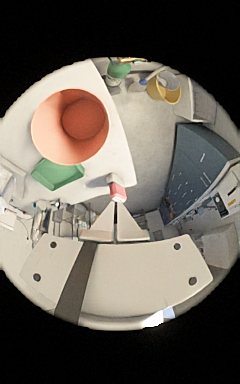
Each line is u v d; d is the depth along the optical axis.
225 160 0.242
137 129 0.819
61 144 0.090
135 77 0.249
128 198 2.230
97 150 0.079
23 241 0.563
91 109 0.085
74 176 0.198
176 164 1.120
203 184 0.631
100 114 0.096
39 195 0.239
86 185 0.247
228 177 0.250
